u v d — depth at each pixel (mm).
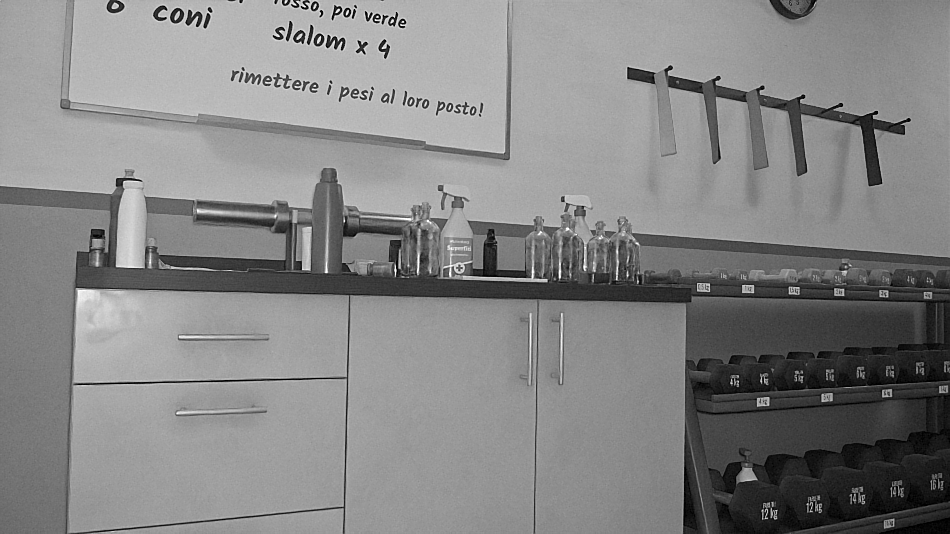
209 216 1614
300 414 1511
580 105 2464
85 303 1340
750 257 2796
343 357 1556
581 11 2479
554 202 2405
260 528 1468
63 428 1754
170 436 1398
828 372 2360
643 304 1920
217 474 1434
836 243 3023
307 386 1520
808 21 2993
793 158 2923
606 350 1862
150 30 1859
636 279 1988
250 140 1976
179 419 1407
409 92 2175
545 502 1768
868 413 3083
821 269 2796
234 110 1947
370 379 1581
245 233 1962
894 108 3231
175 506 1398
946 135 3404
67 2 1772
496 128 2303
